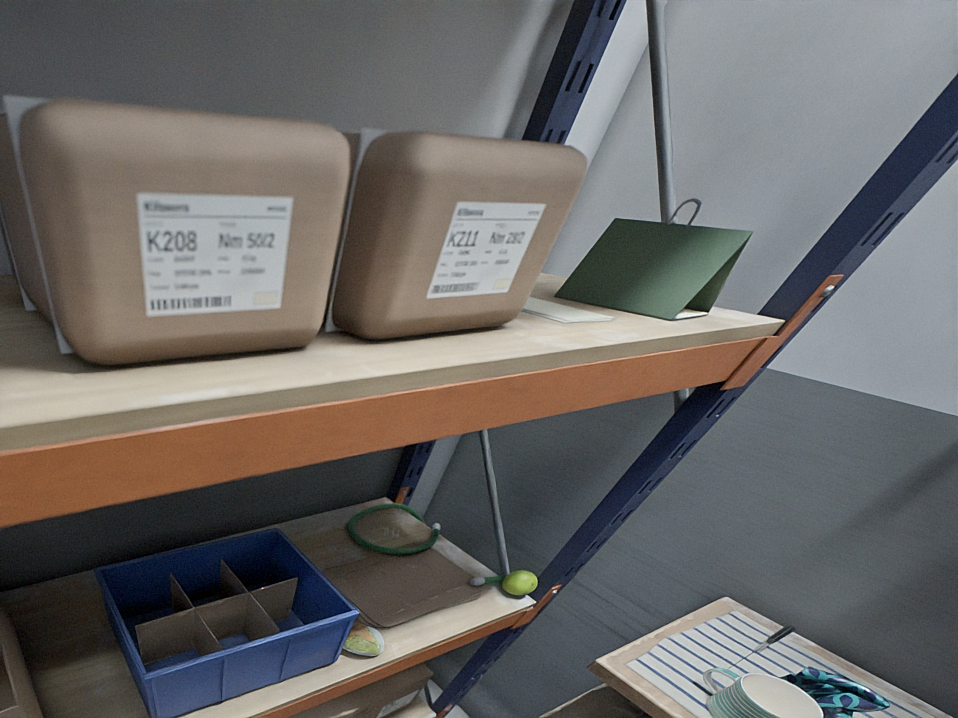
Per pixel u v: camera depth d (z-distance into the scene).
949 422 0.678
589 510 1.147
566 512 1.196
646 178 0.864
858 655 0.836
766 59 0.708
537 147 0.389
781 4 0.681
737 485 0.898
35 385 0.340
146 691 0.704
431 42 0.677
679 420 0.747
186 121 0.282
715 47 0.745
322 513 1.314
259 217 0.328
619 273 0.619
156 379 0.359
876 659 0.819
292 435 0.394
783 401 0.810
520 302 0.492
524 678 1.487
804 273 0.592
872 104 0.646
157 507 1.088
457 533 1.523
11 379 0.347
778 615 0.911
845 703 0.686
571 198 0.428
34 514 0.342
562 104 0.755
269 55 0.614
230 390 0.348
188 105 0.615
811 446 0.800
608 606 1.185
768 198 0.751
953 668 0.750
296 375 0.379
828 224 0.710
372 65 0.667
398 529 1.271
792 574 0.874
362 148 0.375
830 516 0.808
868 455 0.751
